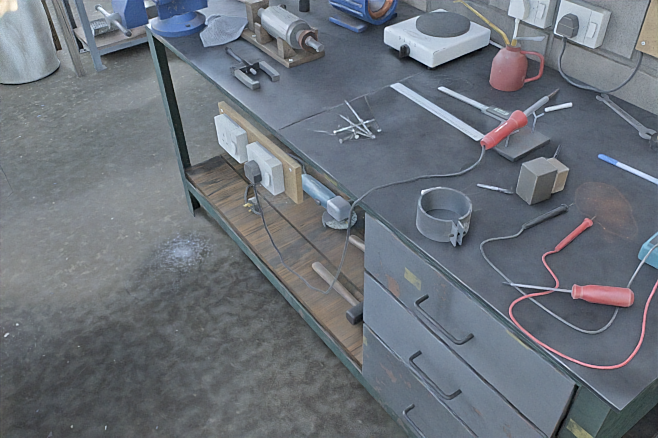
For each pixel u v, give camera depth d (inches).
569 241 41.66
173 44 68.55
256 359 75.93
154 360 76.27
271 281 77.59
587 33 55.79
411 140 52.34
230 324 80.32
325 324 68.86
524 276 39.79
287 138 53.15
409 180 47.47
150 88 130.49
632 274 39.64
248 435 68.09
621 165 48.28
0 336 79.93
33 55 130.86
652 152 49.94
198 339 78.59
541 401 39.33
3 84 133.88
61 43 149.40
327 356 75.96
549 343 35.65
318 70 62.71
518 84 57.80
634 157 49.49
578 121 53.85
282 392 72.20
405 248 45.66
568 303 37.93
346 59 64.43
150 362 76.06
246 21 71.38
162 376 74.42
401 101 57.42
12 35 125.90
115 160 110.16
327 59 64.56
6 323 81.59
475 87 59.04
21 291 86.01
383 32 69.34
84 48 146.45
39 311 83.05
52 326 80.96
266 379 73.65
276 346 77.37
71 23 141.64
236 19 70.59
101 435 68.63
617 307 37.39
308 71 62.61
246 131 59.58
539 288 38.54
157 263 89.51
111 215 98.28
